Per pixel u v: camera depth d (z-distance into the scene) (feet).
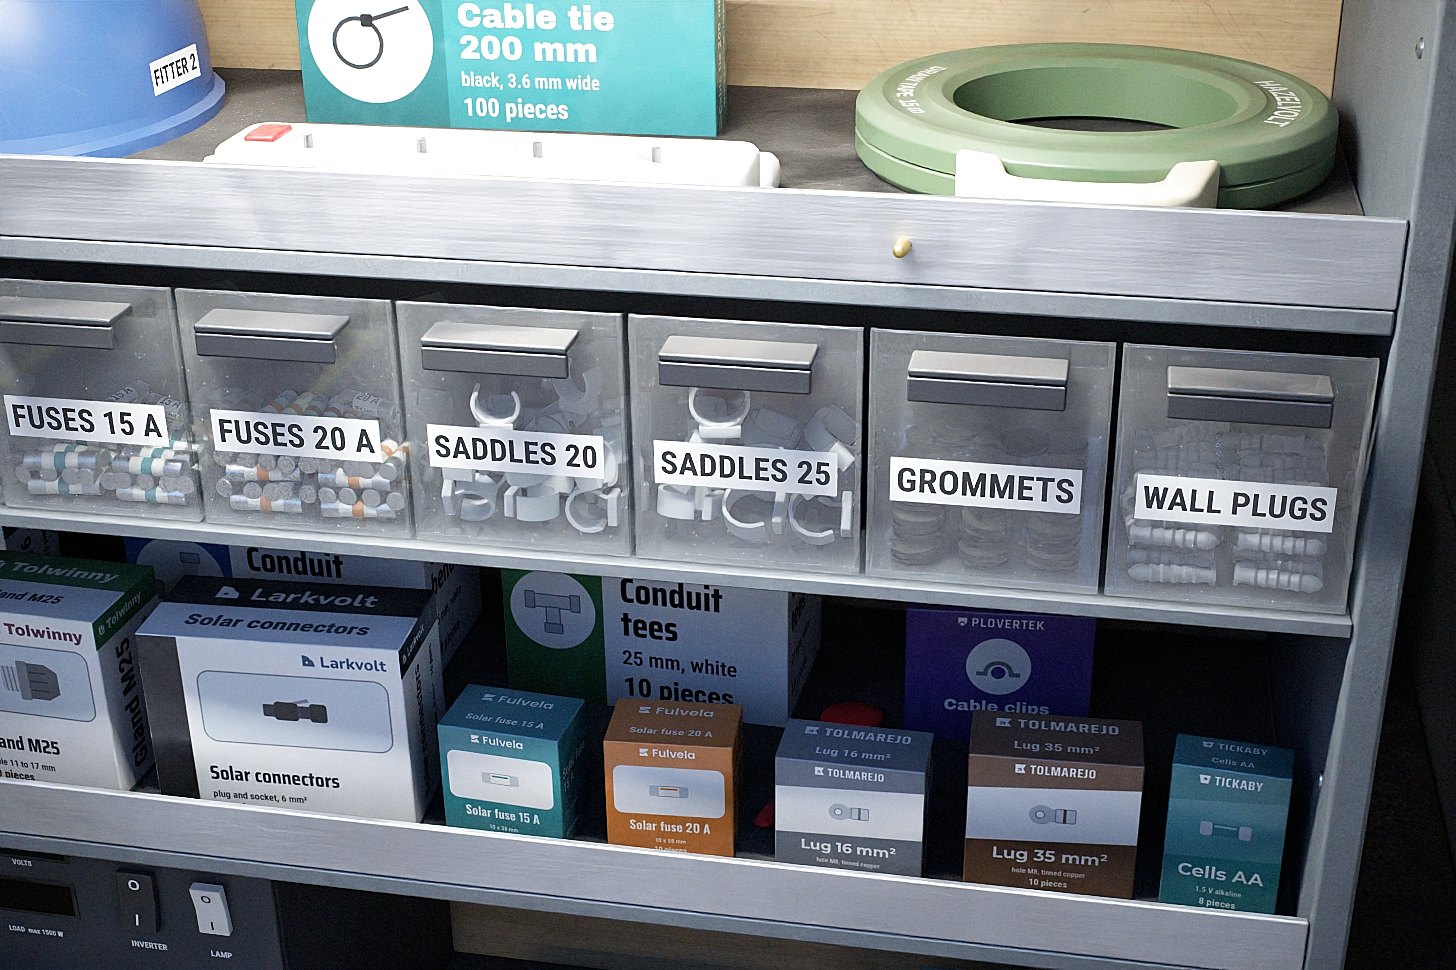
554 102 3.574
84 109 3.412
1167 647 4.177
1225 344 3.123
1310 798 3.262
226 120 3.694
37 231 3.056
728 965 4.868
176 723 3.552
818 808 3.394
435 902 4.829
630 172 2.891
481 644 4.218
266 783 3.582
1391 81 2.913
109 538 4.680
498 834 3.393
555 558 3.130
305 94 3.651
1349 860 3.083
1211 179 2.950
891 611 4.334
